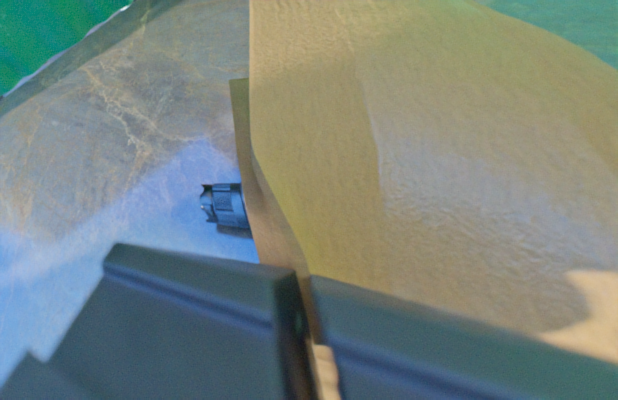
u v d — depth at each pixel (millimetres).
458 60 95
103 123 289
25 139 356
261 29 152
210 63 268
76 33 527
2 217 263
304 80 118
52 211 233
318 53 123
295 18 145
